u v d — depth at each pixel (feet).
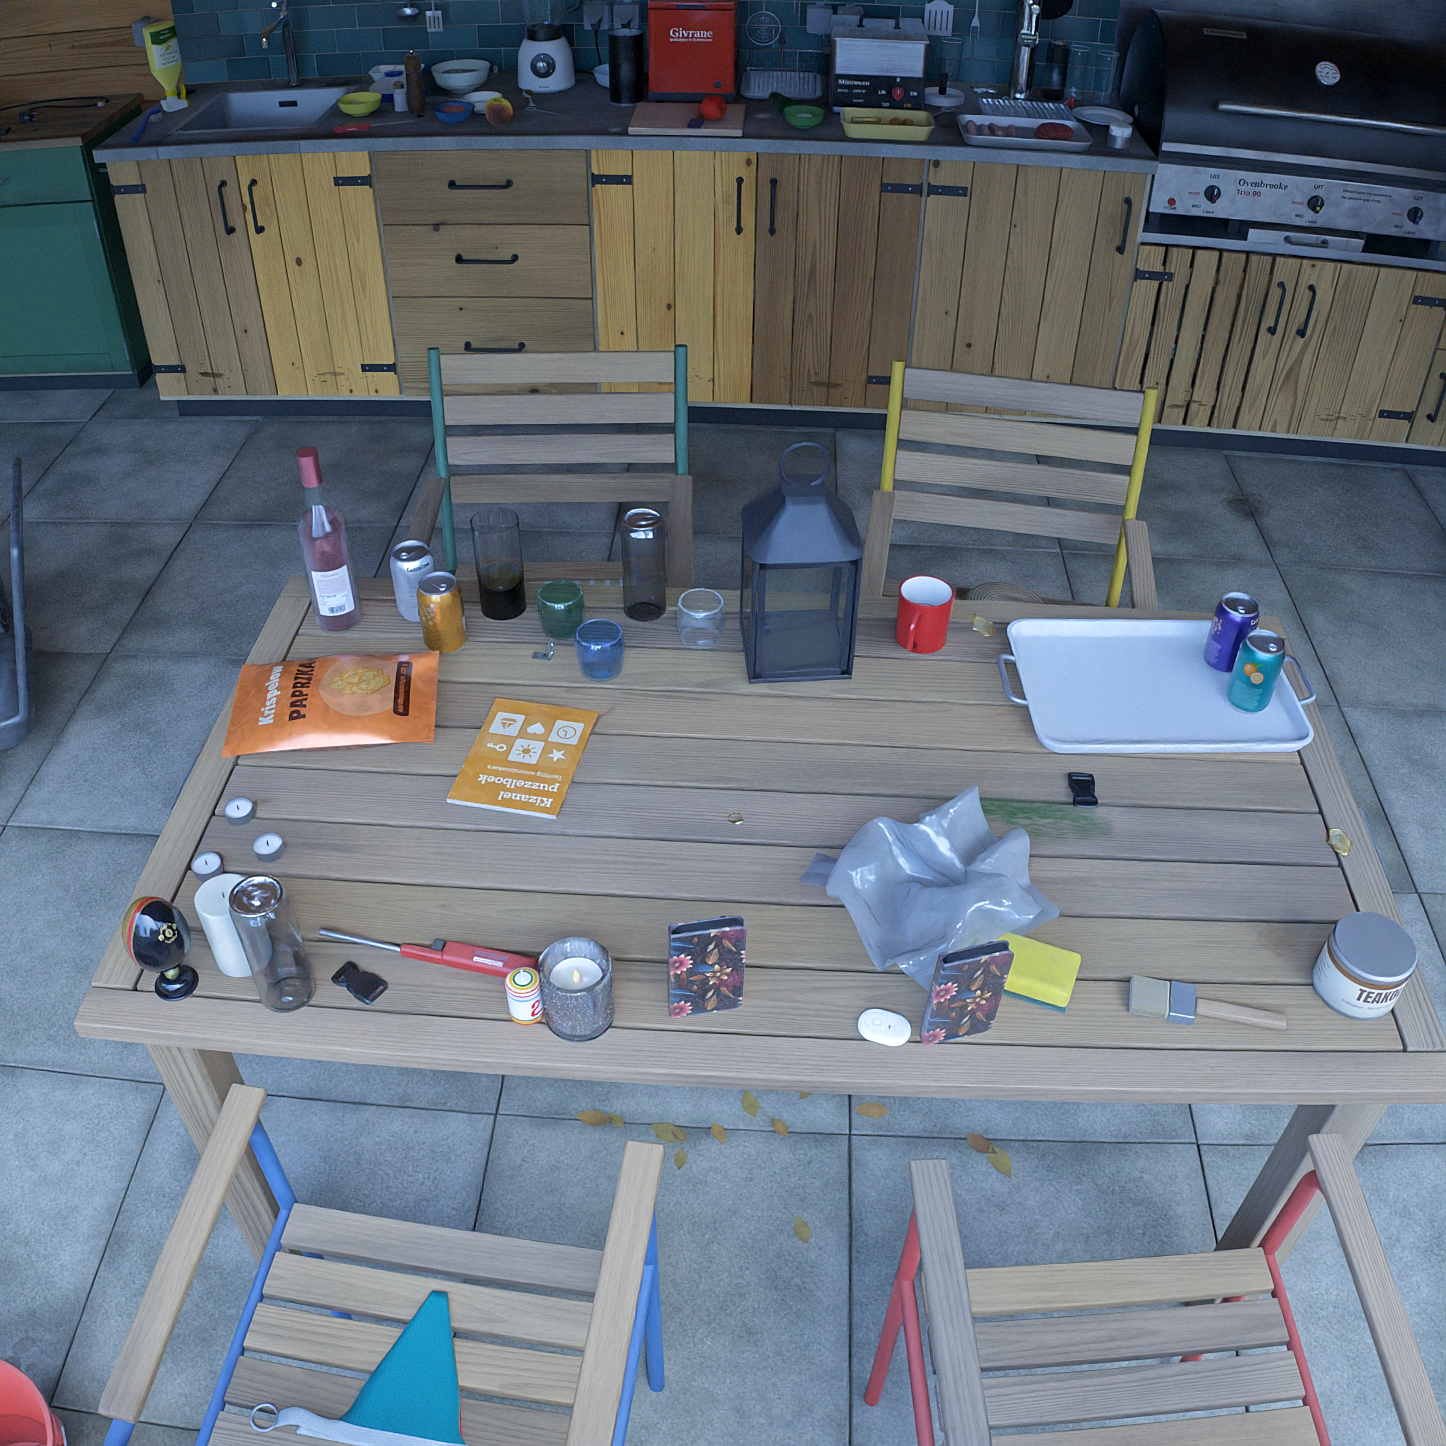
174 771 9.472
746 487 12.415
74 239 12.727
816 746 6.036
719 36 11.420
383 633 6.663
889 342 12.353
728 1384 6.204
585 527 11.891
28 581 11.321
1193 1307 4.994
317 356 12.787
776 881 5.420
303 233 11.947
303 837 5.589
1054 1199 6.957
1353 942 4.811
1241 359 12.166
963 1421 4.009
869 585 7.448
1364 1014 4.820
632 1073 4.747
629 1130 7.303
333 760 5.953
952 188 11.328
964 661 6.533
